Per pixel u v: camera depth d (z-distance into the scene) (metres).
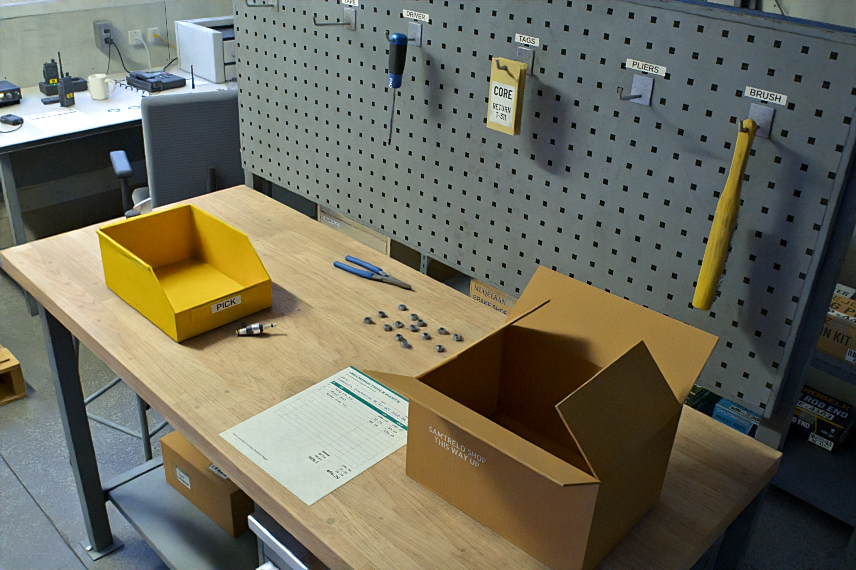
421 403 0.946
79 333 1.504
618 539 1.061
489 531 1.077
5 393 2.721
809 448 2.501
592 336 1.163
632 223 1.296
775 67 1.056
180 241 1.706
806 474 2.389
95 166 3.854
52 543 2.163
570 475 0.886
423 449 1.120
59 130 3.001
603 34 1.226
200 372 1.372
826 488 2.336
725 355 1.248
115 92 3.503
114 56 3.785
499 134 1.438
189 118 2.663
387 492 1.135
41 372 2.870
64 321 1.549
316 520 1.079
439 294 1.661
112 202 4.063
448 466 1.095
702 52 1.122
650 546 1.064
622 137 1.259
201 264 1.712
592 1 1.221
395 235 1.733
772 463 1.227
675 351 1.101
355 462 1.187
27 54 3.491
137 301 1.520
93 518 2.088
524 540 1.040
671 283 1.278
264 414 1.277
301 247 1.827
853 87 0.994
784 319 1.159
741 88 1.099
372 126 1.676
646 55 1.186
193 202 2.030
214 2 4.056
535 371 1.224
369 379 1.378
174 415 1.282
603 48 1.233
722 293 1.219
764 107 1.082
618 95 1.168
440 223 1.621
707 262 1.160
